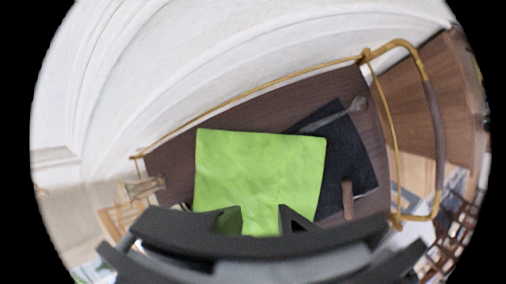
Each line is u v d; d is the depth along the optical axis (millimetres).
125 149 445
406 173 823
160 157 381
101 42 54
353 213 243
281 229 66
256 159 298
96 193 691
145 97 180
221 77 296
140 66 145
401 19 119
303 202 278
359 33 218
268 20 128
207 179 335
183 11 100
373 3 87
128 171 1044
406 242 217
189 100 342
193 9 104
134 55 118
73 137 121
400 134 579
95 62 67
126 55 108
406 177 823
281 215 74
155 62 157
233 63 243
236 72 298
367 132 246
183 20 113
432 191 693
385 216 238
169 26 111
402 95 467
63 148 106
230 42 145
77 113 95
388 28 179
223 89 362
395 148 199
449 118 178
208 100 384
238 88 363
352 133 252
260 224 303
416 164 783
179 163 361
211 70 238
